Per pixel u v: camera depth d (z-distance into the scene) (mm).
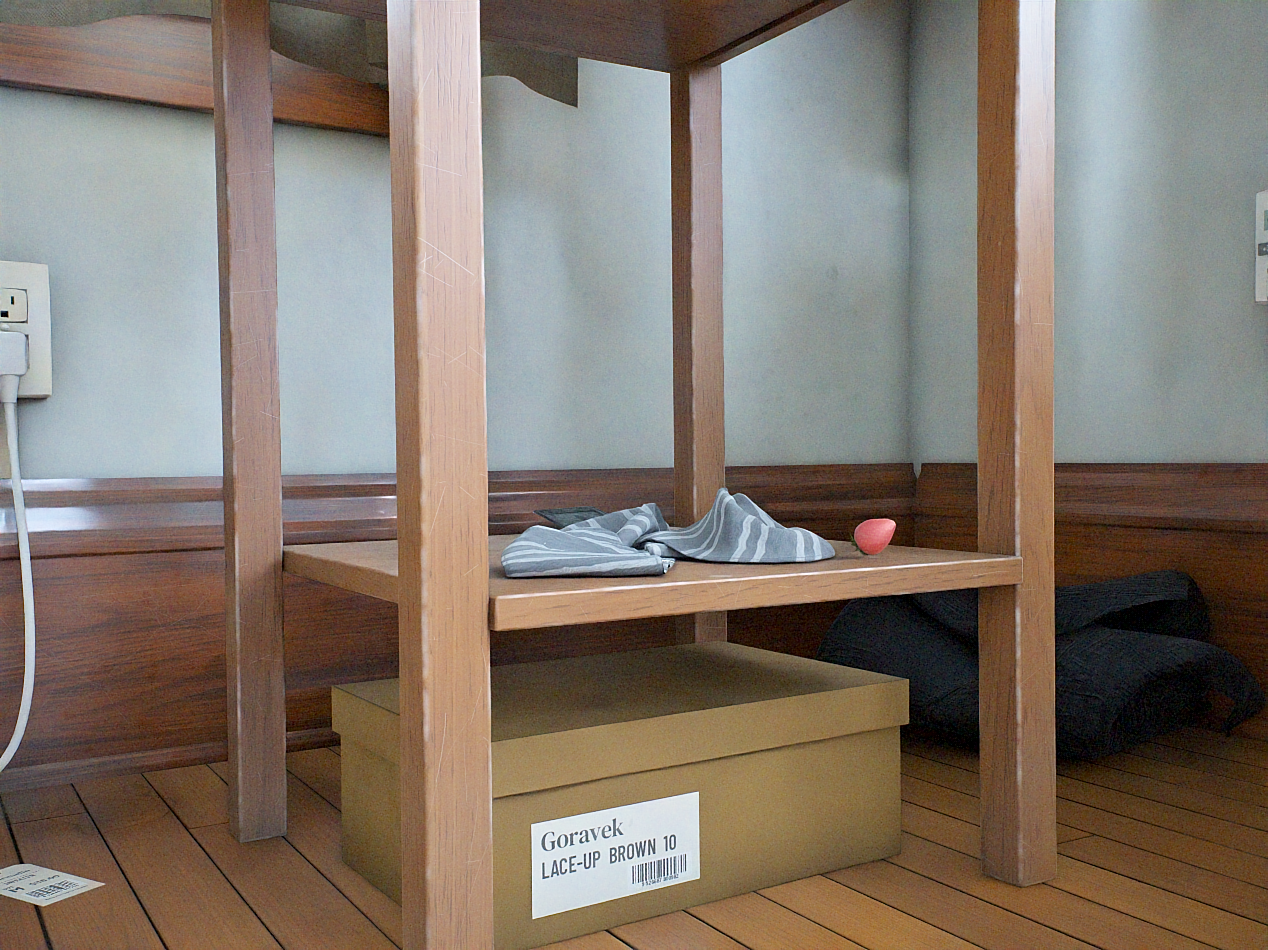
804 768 833
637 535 823
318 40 1124
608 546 757
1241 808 992
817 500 1555
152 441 1165
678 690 845
